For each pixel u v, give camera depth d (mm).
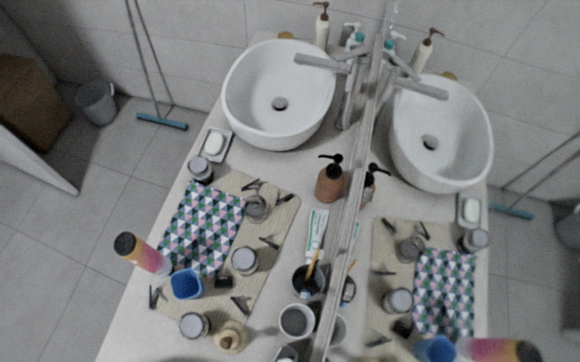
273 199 823
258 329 656
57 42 1768
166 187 1721
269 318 670
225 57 1529
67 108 1916
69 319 1313
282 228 782
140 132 1920
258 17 1264
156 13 1377
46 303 1344
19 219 1578
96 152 1838
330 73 914
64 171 1760
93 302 1367
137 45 1468
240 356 623
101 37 1624
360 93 1032
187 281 687
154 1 1313
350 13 1123
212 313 669
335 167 707
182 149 1855
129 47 1644
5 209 1608
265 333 652
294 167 878
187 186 828
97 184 1719
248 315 661
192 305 677
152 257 602
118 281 1433
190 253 741
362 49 701
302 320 665
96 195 1681
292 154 900
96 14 1468
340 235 689
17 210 1608
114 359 602
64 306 1344
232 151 903
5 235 1522
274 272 727
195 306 676
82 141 1882
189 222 786
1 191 1671
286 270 730
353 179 748
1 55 1569
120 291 1407
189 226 780
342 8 1115
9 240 1508
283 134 776
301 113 955
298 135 790
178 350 623
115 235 1561
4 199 1642
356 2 1074
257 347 635
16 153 1307
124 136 1904
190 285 698
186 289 691
